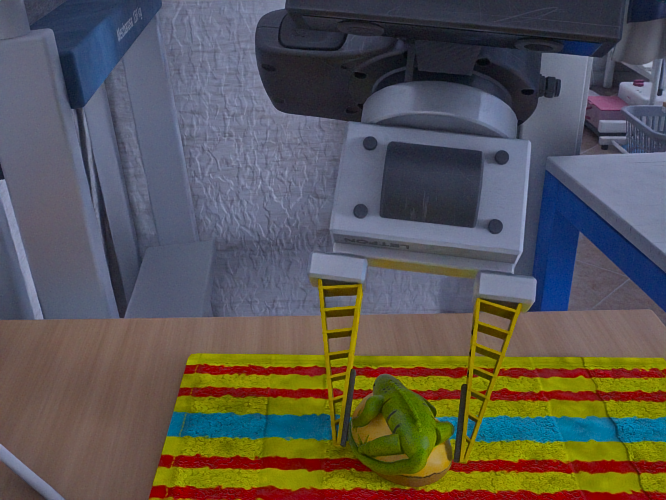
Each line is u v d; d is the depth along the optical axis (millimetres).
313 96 405
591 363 434
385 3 309
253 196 1002
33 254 518
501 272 359
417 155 347
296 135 973
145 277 885
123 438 379
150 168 916
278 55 372
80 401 404
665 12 3117
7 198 645
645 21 3123
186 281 867
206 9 907
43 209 506
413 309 1081
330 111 418
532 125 972
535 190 1007
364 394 407
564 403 401
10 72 470
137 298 843
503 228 350
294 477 351
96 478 354
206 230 1017
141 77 873
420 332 468
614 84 4516
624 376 423
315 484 348
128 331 464
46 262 521
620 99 3704
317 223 1022
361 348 452
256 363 430
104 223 1005
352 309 361
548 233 977
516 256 350
